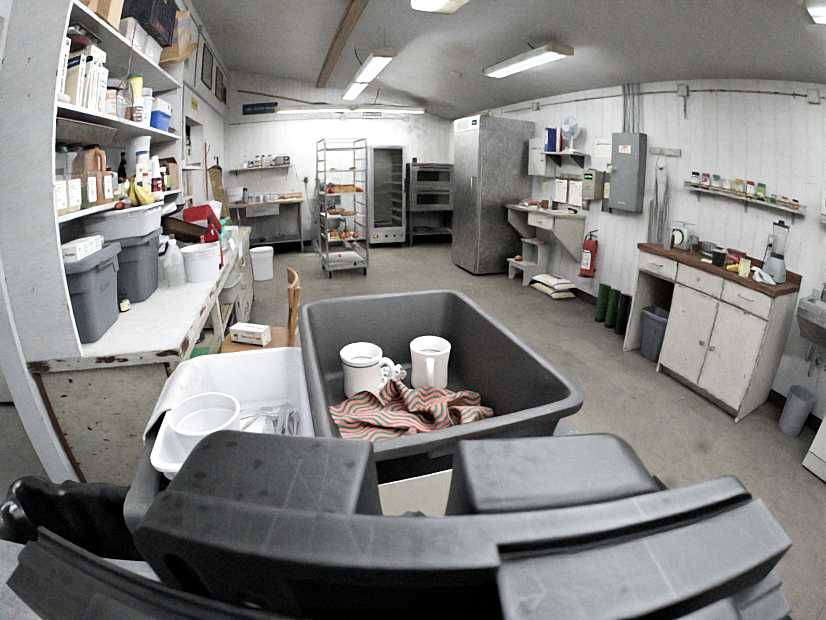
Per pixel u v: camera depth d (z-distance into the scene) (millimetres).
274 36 3727
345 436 707
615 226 3548
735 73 1806
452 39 3222
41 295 893
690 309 2239
